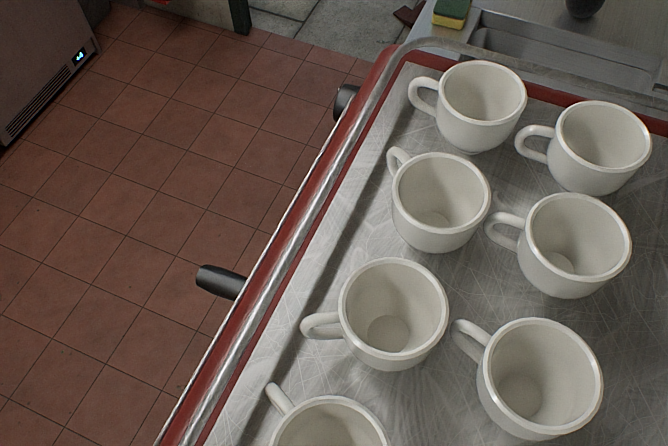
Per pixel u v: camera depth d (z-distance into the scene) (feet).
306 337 1.191
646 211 1.338
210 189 6.686
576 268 1.237
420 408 1.114
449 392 1.129
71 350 5.709
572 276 1.064
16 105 6.743
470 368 1.153
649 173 1.393
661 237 1.302
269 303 1.127
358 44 7.918
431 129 1.473
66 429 5.320
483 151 1.366
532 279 1.151
